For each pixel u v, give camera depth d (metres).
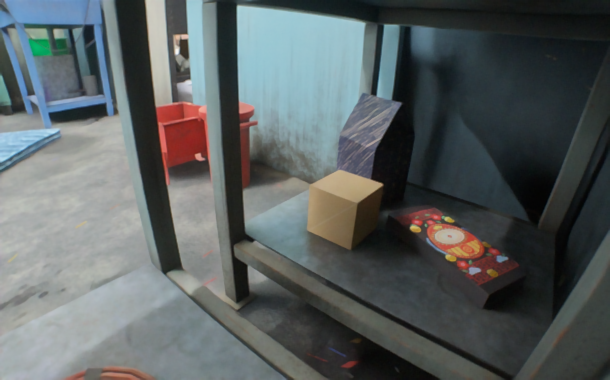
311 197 0.581
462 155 0.848
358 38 0.878
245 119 1.017
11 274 0.667
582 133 0.536
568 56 0.612
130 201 1.028
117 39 0.337
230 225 0.555
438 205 0.728
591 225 0.492
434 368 0.365
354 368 0.518
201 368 0.339
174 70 2.376
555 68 0.635
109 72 2.250
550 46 0.628
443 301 0.448
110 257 0.757
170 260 0.497
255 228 0.617
